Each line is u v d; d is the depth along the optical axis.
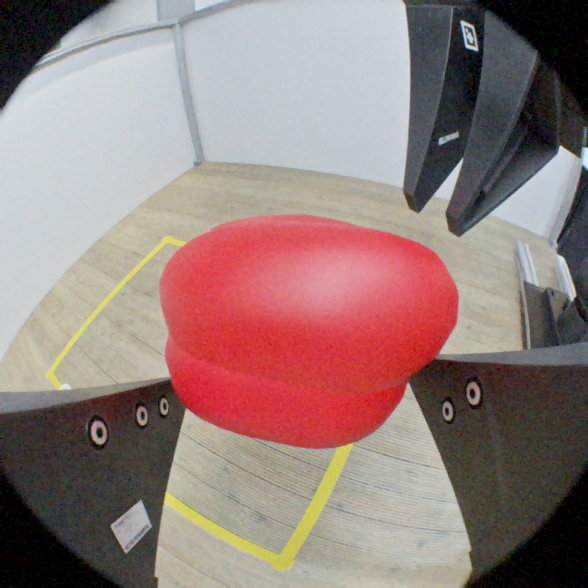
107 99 0.451
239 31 0.474
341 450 0.274
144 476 0.054
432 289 0.058
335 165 0.690
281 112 0.634
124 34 0.353
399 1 0.284
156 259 0.518
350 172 0.686
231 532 0.211
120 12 0.524
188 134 0.764
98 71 0.373
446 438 0.064
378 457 0.264
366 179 0.679
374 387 0.064
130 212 0.675
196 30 0.488
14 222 0.348
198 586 0.150
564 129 0.059
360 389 0.063
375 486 0.241
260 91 0.606
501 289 0.407
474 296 0.403
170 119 0.673
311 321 0.057
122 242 0.577
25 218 0.376
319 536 0.207
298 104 0.600
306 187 0.663
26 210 0.372
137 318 0.419
